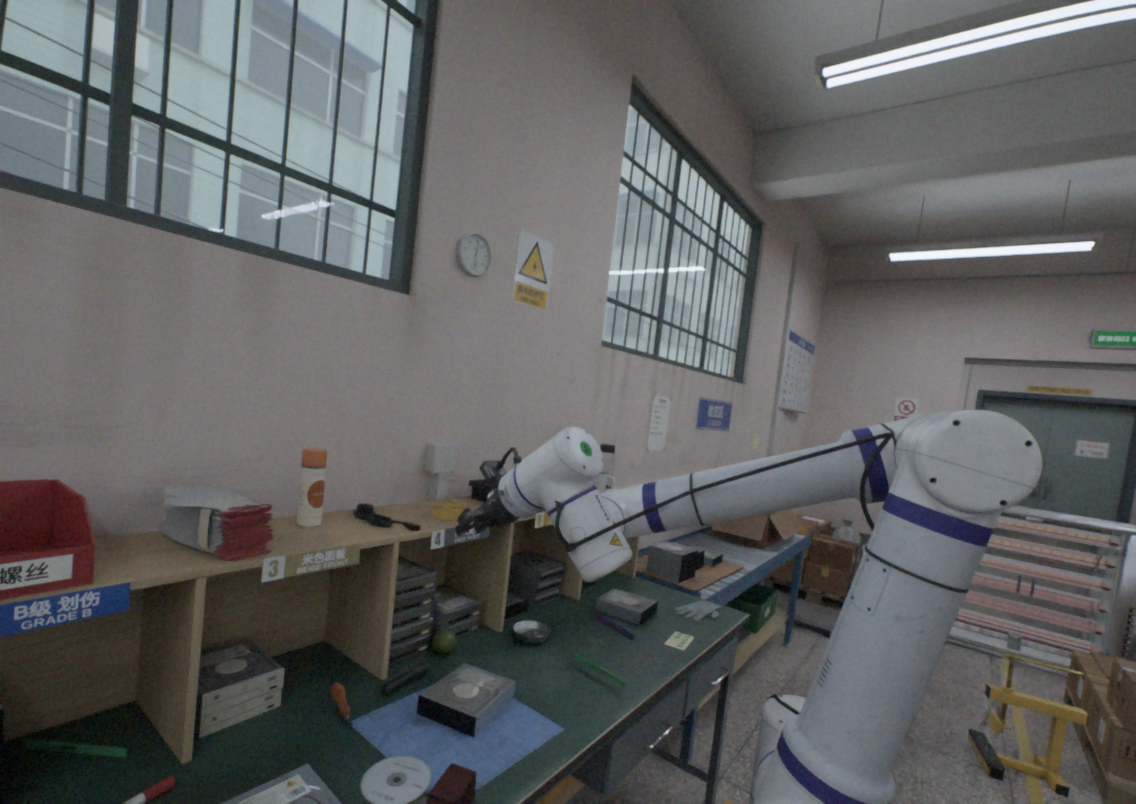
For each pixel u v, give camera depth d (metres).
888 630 0.719
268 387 1.265
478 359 1.797
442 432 1.712
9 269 0.906
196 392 1.147
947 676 3.420
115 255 1.012
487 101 1.683
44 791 0.835
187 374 1.130
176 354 1.109
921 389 5.088
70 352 0.980
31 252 0.924
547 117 1.912
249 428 1.243
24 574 0.740
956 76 2.747
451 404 1.728
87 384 1.004
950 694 3.183
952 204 4.230
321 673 1.239
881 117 3.095
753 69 2.870
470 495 1.848
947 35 1.908
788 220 4.323
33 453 0.958
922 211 4.425
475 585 1.619
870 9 2.375
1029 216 4.292
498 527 1.567
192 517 0.998
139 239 1.037
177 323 1.104
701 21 2.561
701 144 2.911
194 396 1.145
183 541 0.992
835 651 0.774
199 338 1.139
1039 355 4.587
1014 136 2.738
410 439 1.616
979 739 2.635
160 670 0.993
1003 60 2.598
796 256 4.519
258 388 1.247
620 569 2.231
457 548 1.670
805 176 3.338
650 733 1.374
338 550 1.103
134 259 1.035
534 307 1.985
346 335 1.407
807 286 5.044
